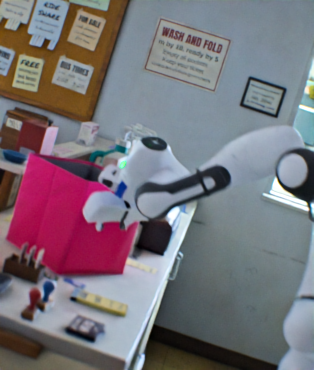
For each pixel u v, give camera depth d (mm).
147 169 1704
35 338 1497
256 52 3957
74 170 2193
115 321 1696
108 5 4011
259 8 3925
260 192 4045
